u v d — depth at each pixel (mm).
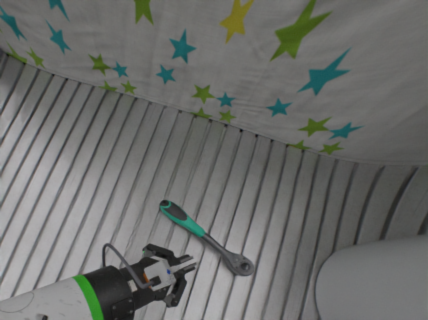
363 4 378
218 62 454
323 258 536
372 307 392
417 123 494
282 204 562
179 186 573
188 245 545
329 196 565
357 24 389
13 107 620
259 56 425
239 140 604
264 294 523
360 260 434
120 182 576
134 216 560
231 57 438
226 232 562
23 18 544
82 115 612
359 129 505
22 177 581
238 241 546
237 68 452
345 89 446
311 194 569
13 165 588
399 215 553
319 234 553
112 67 551
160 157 587
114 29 469
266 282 528
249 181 573
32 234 554
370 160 569
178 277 421
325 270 508
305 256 538
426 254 369
